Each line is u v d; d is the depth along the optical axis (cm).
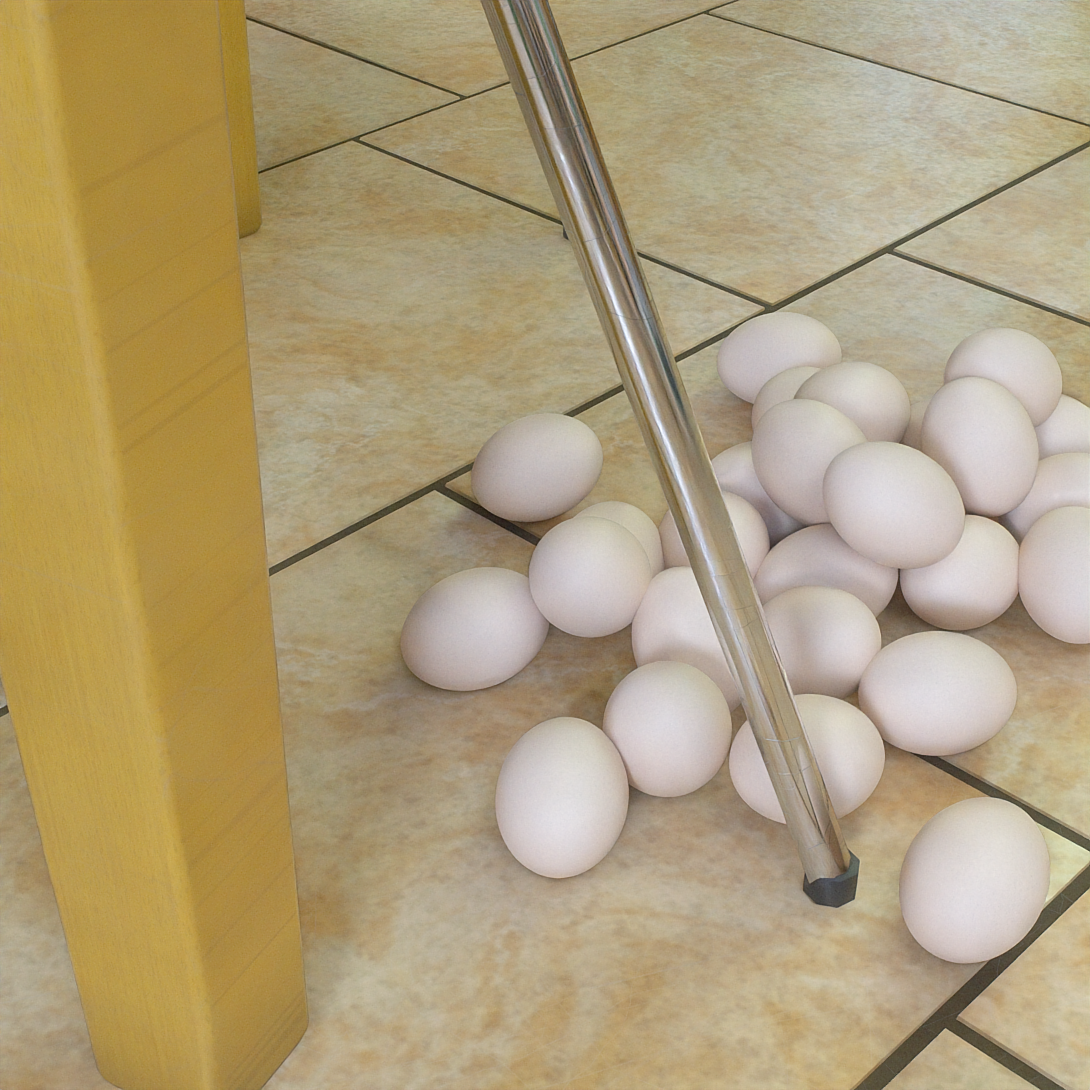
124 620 40.9
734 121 114.5
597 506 70.9
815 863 57.9
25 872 60.4
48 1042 54.5
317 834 61.7
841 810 60.2
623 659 69.5
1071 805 62.7
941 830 55.9
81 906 48.3
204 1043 49.1
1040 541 68.6
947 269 97.2
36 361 37.7
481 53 125.0
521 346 90.2
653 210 103.5
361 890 59.6
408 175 107.8
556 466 74.6
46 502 40.0
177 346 39.2
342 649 70.2
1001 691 62.9
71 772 45.2
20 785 63.9
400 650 70.1
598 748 59.3
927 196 104.8
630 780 61.4
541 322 92.3
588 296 94.6
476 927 58.2
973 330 91.3
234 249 40.1
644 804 62.9
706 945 57.5
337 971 56.7
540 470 74.5
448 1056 53.9
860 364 75.1
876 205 103.8
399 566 74.7
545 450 74.6
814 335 82.5
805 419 69.9
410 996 55.8
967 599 68.3
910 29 128.4
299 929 52.1
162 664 42.0
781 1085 53.0
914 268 97.2
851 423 70.6
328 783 63.9
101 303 36.6
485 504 75.9
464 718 66.7
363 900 59.2
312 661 69.6
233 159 97.9
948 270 97.1
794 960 56.9
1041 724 66.2
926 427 71.6
